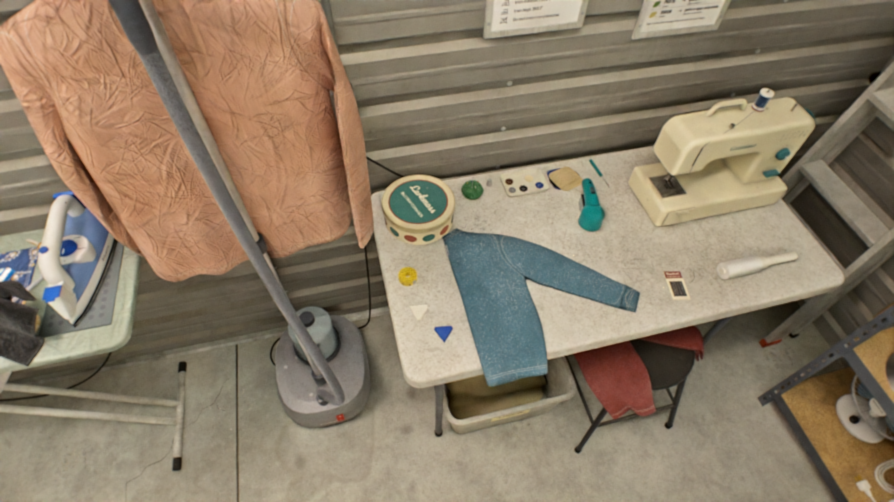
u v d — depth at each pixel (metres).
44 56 0.670
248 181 0.946
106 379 1.868
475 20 1.122
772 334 1.931
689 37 1.301
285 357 1.736
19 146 1.094
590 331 1.194
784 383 1.712
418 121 1.314
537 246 1.324
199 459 1.704
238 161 0.903
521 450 1.738
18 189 1.180
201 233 1.002
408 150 1.399
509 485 1.670
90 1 0.642
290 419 1.791
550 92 1.342
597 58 1.288
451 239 1.325
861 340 1.400
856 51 1.493
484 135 1.432
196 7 0.679
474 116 1.343
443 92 1.282
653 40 1.283
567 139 1.503
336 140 0.967
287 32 0.736
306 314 1.610
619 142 1.571
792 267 1.312
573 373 1.724
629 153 1.565
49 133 0.759
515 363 1.119
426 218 1.302
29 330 0.968
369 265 1.778
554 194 1.456
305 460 1.709
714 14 1.254
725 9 1.246
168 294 1.643
